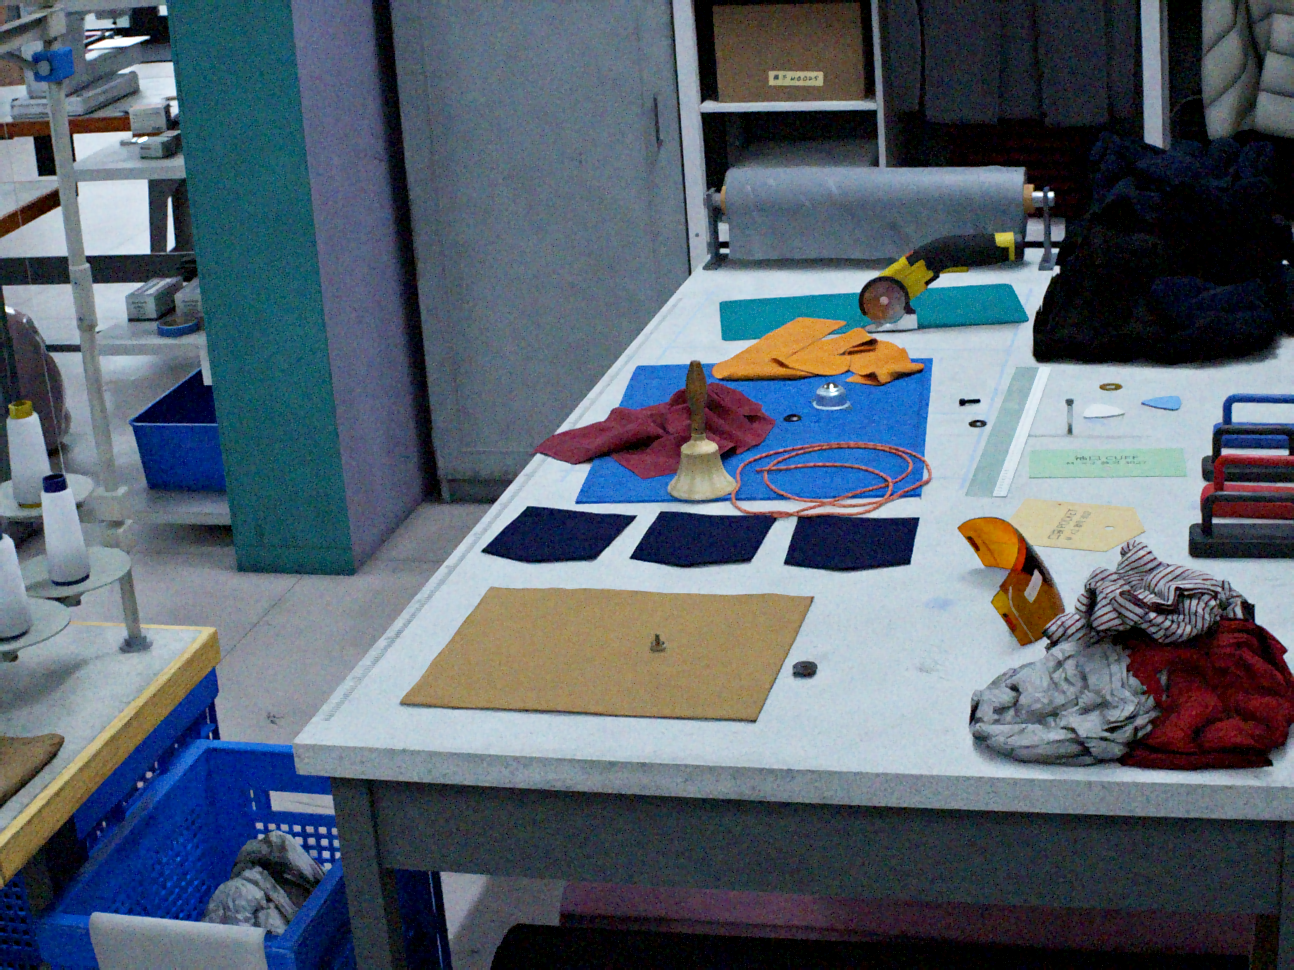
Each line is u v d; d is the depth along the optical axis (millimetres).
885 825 2204
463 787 2300
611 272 4933
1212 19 4343
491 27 4807
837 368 3259
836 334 3443
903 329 3432
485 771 2243
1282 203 4598
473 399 5110
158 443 5161
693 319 3567
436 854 2336
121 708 2481
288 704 4295
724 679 2348
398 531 5094
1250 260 3341
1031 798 2116
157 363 6457
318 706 4279
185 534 5169
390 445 5060
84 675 2569
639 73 4767
